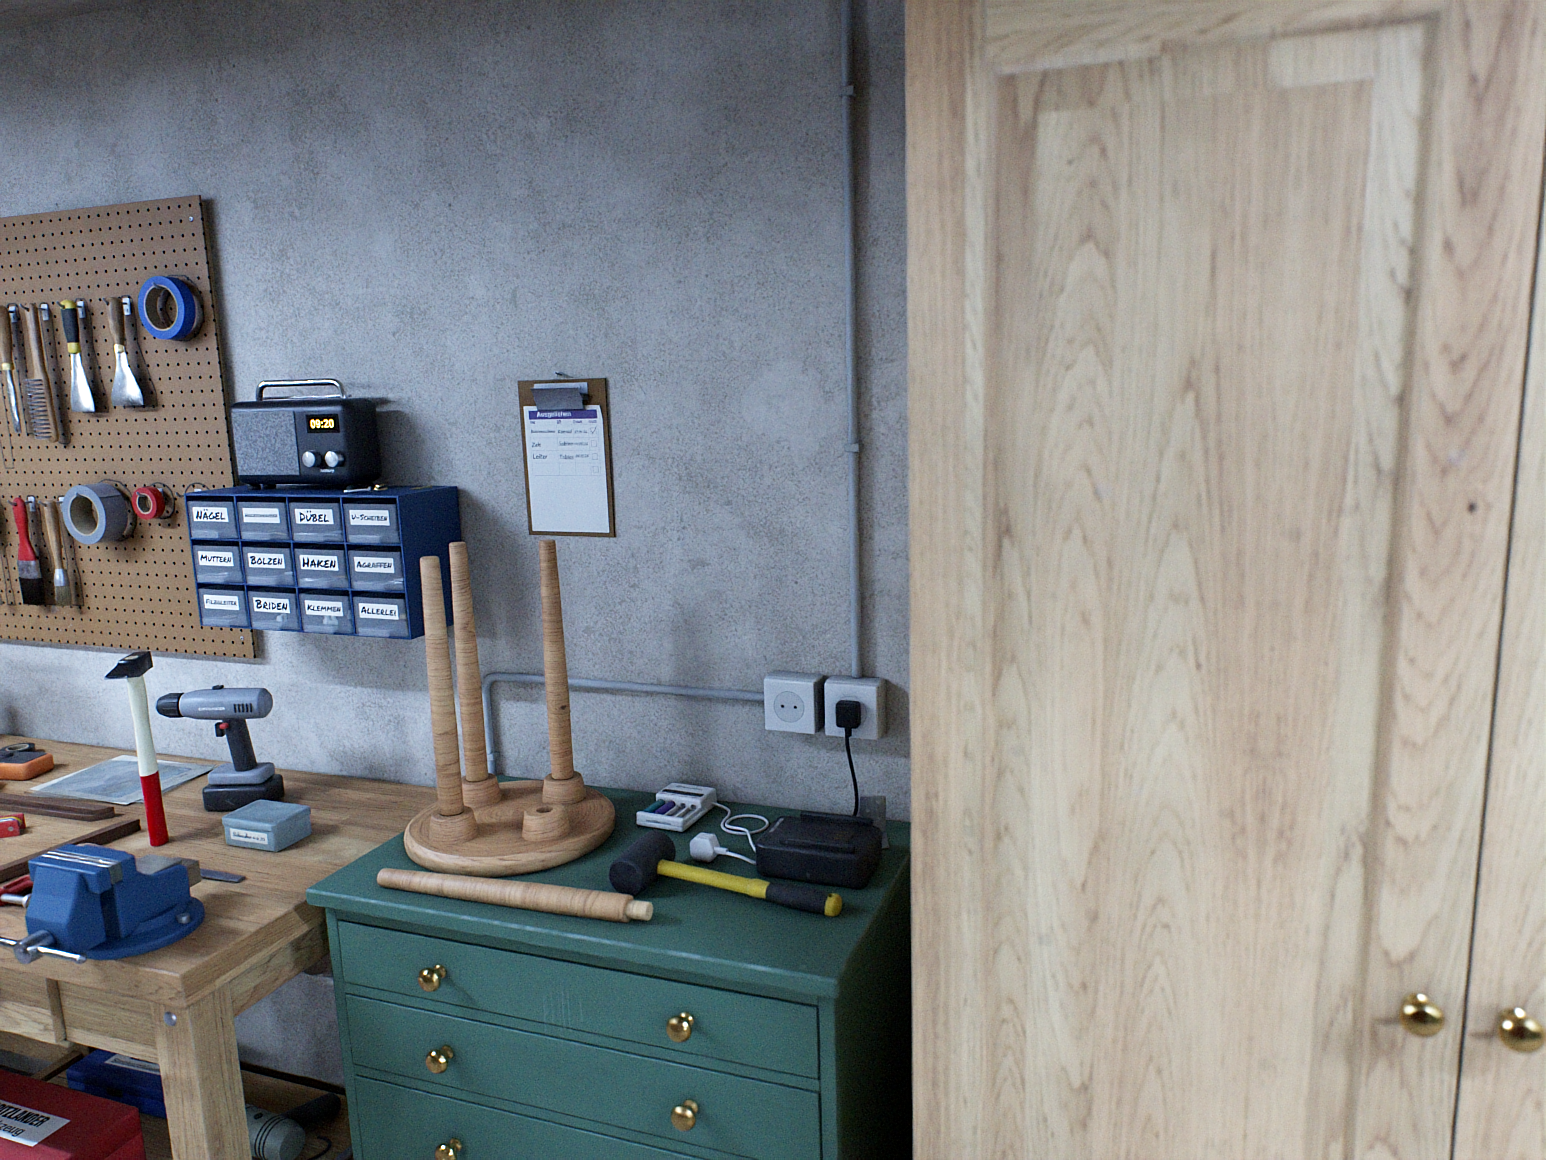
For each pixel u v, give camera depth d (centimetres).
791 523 171.0
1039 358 97.6
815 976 127.9
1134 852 102.6
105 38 200.9
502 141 176.5
